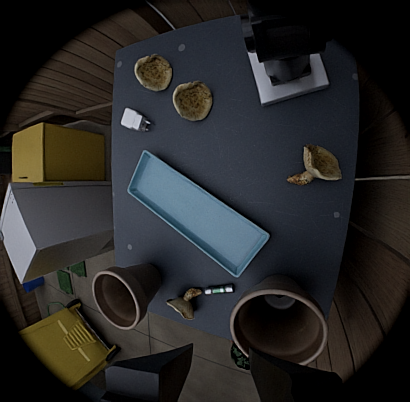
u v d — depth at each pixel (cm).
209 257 34.3
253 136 28.5
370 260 29.7
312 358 19.8
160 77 31.6
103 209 139.3
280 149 27.3
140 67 29.2
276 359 11.3
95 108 124.0
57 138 131.4
